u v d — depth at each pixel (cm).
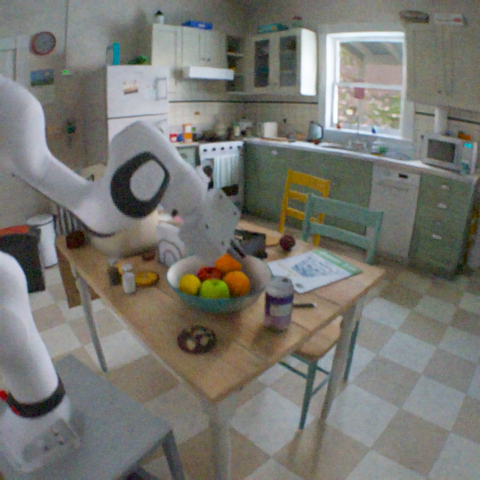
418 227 251.0
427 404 131.4
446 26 196.3
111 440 57.3
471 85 201.7
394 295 230.3
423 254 253.5
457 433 110.3
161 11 304.7
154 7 297.2
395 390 144.0
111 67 233.3
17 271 49.4
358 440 118.7
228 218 64.5
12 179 258.6
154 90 267.6
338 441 119.6
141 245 115.8
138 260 112.3
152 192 49.1
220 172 345.9
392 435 118.1
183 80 341.1
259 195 379.1
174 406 140.3
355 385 150.8
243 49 363.8
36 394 48.2
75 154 298.1
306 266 107.8
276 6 345.7
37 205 284.2
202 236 58.6
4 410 58.2
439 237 236.7
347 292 93.0
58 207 290.0
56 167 49.2
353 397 143.3
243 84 380.8
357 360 168.4
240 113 429.9
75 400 66.3
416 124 277.1
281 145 332.2
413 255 260.2
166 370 163.2
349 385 151.2
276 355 69.0
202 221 58.5
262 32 342.5
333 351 177.0
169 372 161.9
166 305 87.0
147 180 48.7
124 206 46.8
